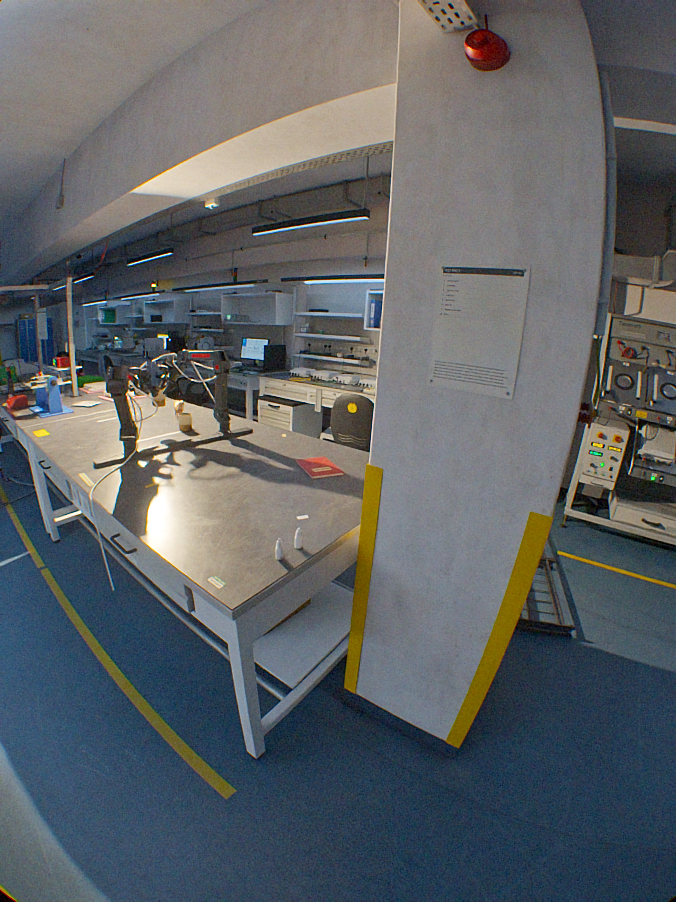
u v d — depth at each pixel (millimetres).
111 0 737
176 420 2301
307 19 954
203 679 1436
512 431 808
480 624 961
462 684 1040
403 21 642
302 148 1428
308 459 1739
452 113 682
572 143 568
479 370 816
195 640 1647
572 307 673
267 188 3817
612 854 610
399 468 1003
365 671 1280
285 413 4236
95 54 1152
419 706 1168
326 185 3696
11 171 2321
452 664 1046
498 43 516
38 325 3312
